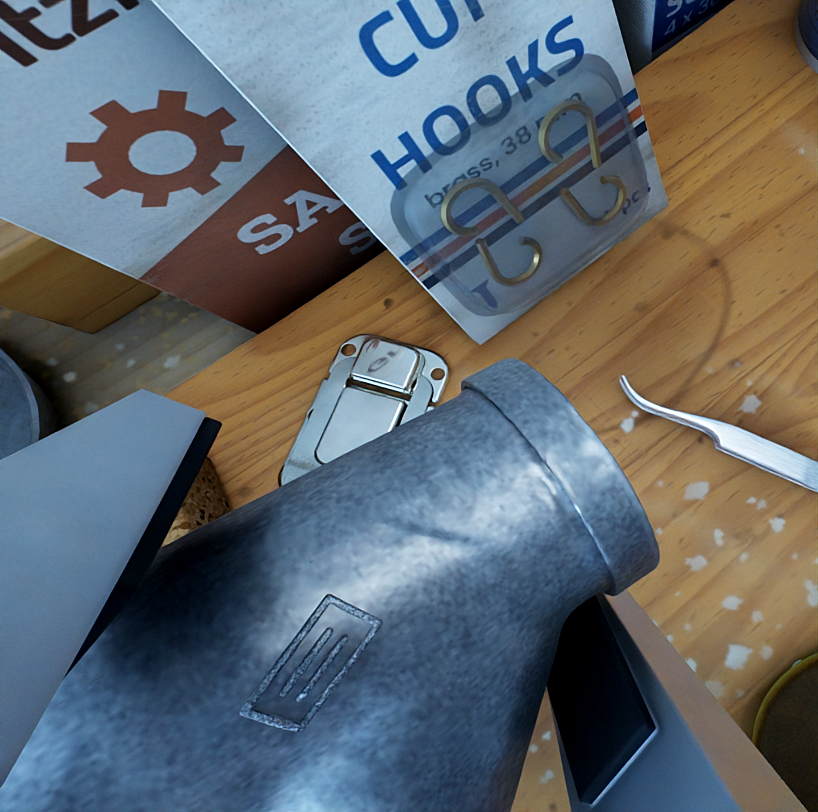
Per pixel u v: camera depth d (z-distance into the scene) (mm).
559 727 87
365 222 186
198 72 160
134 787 61
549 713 222
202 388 244
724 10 273
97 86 150
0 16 131
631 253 253
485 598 72
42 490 52
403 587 69
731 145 262
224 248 212
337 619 67
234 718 64
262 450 240
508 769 78
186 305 298
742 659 225
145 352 294
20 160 153
